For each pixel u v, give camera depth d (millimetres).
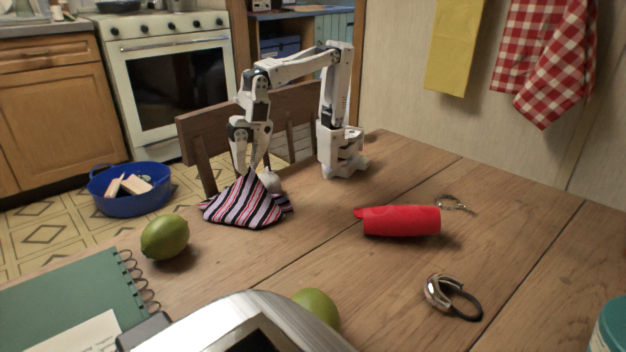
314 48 599
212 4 2389
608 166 1054
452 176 717
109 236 1734
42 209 1940
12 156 1811
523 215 600
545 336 400
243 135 554
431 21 1309
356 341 397
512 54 1083
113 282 451
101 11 2130
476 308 434
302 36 3100
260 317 198
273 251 527
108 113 2039
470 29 1154
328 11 2981
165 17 2004
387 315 426
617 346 322
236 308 205
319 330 192
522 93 1044
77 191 2100
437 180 704
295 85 765
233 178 2220
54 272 467
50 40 1744
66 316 406
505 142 1253
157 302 446
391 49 1474
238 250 529
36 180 1921
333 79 641
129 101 2033
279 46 2933
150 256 486
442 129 1420
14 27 1625
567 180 1142
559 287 462
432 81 1316
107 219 1855
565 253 518
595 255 514
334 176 721
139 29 1938
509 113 1212
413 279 476
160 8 2272
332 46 599
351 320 421
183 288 466
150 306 441
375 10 1469
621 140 1011
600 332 346
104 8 2098
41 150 1887
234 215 578
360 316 425
